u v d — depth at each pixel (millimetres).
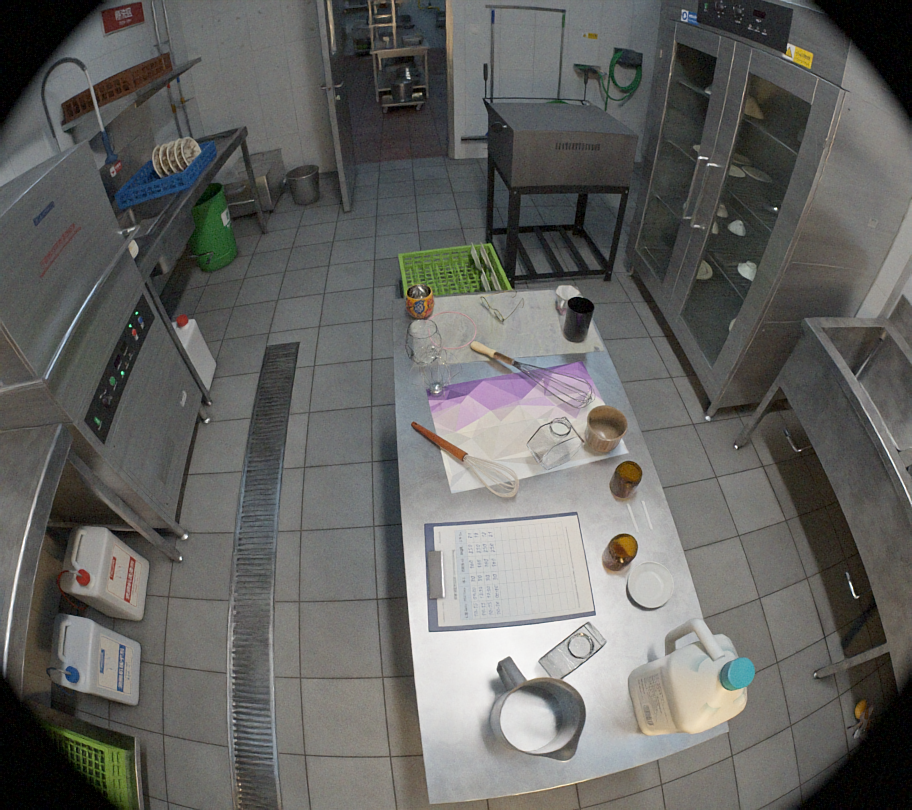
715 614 1495
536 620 813
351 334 2484
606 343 2422
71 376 1056
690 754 1151
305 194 3424
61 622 1066
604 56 3249
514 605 834
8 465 946
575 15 2935
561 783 605
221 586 1602
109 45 1650
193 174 2077
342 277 2820
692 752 1155
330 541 1749
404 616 1563
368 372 2308
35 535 820
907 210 1120
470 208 3355
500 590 854
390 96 5379
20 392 923
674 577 853
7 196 808
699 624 581
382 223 3236
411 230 3157
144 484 1433
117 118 1991
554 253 2960
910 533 878
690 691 518
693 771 1104
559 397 1123
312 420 2124
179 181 1991
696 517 1771
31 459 966
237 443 2041
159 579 1592
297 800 1086
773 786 977
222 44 2741
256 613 1594
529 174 2166
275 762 1175
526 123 2046
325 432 2081
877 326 1386
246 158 2731
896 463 972
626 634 786
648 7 2816
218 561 1669
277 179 3506
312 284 2787
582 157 2116
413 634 803
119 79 1437
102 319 1229
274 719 1284
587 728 672
